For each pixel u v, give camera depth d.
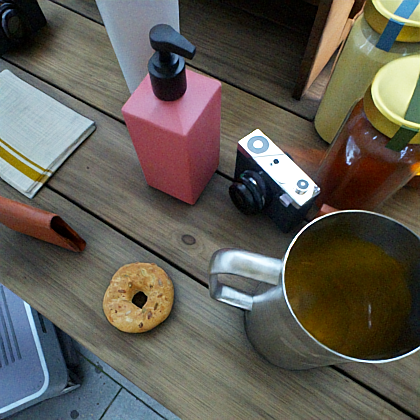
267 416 0.318
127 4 0.272
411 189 0.381
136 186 0.403
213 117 0.304
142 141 0.310
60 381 0.933
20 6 0.455
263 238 0.373
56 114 0.436
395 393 0.318
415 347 0.170
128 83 0.370
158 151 0.312
